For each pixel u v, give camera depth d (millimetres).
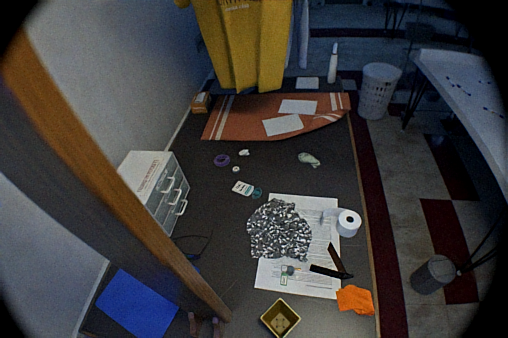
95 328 782
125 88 1028
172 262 355
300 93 1595
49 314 686
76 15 724
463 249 1607
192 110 1586
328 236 912
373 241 1781
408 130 2528
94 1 788
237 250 924
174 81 1449
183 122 1551
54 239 724
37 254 661
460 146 2276
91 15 788
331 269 767
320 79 1695
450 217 1797
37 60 141
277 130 1365
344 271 766
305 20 1065
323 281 806
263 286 823
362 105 2681
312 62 3861
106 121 935
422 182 2062
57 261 733
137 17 1047
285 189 1088
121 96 1008
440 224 1775
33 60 138
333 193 1039
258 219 990
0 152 184
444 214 1824
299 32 1143
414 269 1591
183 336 745
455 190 1951
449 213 1821
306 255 860
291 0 857
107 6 856
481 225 1694
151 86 1220
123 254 340
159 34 1242
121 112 1017
